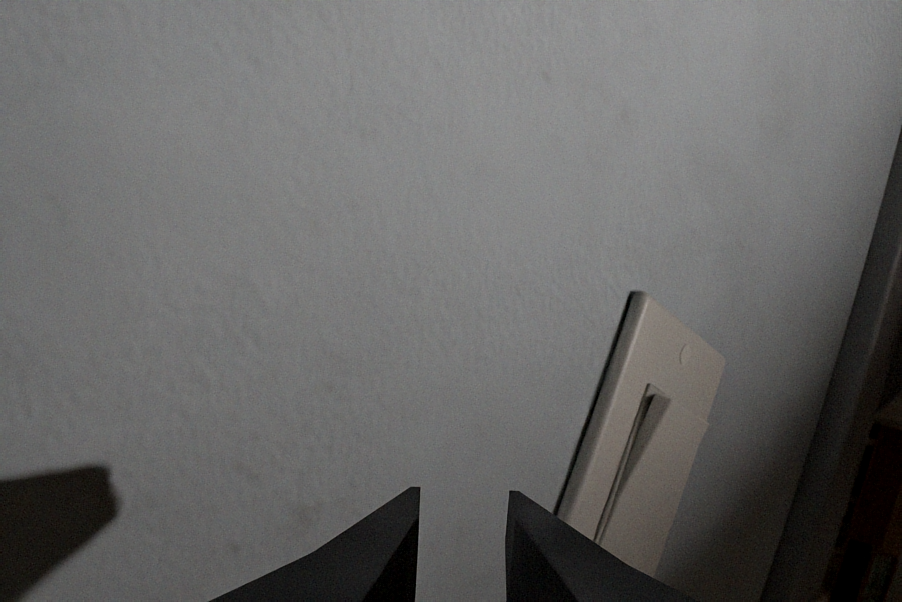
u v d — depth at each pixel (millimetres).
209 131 198
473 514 285
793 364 446
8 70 165
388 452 254
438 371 263
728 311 385
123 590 201
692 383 360
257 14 201
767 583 472
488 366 278
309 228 222
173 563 209
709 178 355
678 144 335
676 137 333
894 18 476
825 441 480
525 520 164
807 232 432
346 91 223
